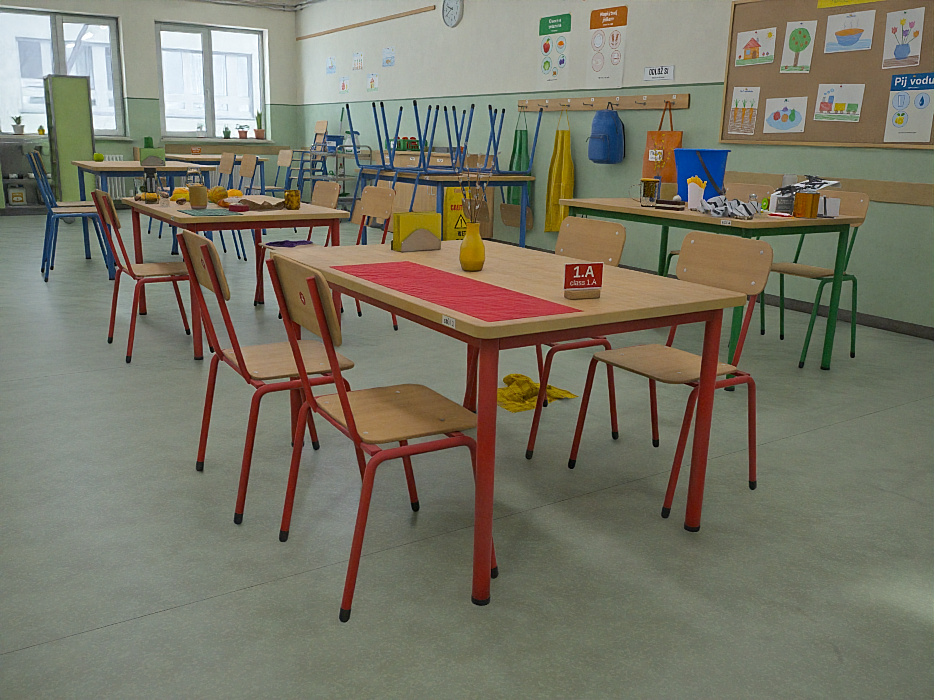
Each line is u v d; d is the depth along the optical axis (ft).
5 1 30.562
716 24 17.606
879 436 9.491
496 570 6.130
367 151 32.222
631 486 7.915
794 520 7.276
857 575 6.350
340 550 6.528
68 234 25.786
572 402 10.433
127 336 13.129
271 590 5.920
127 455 8.305
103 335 13.149
